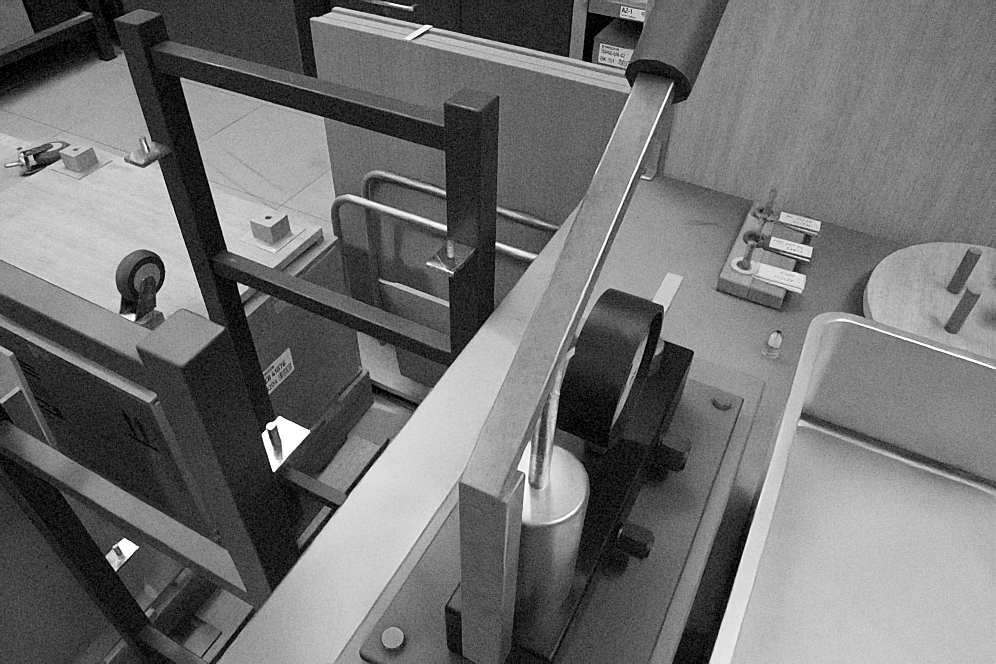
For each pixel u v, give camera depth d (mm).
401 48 1169
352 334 1438
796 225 728
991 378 464
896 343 482
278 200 2191
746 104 743
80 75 2815
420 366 1530
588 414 299
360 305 845
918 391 496
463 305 725
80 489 651
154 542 624
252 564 509
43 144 1443
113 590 936
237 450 431
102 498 645
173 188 837
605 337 295
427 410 564
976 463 509
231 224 1249
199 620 1189
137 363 401
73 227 1233
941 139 674
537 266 699
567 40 2065
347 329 1414
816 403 544
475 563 228
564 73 1086
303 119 2570
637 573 357
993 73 620
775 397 583
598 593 349
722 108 757
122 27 708
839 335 498
